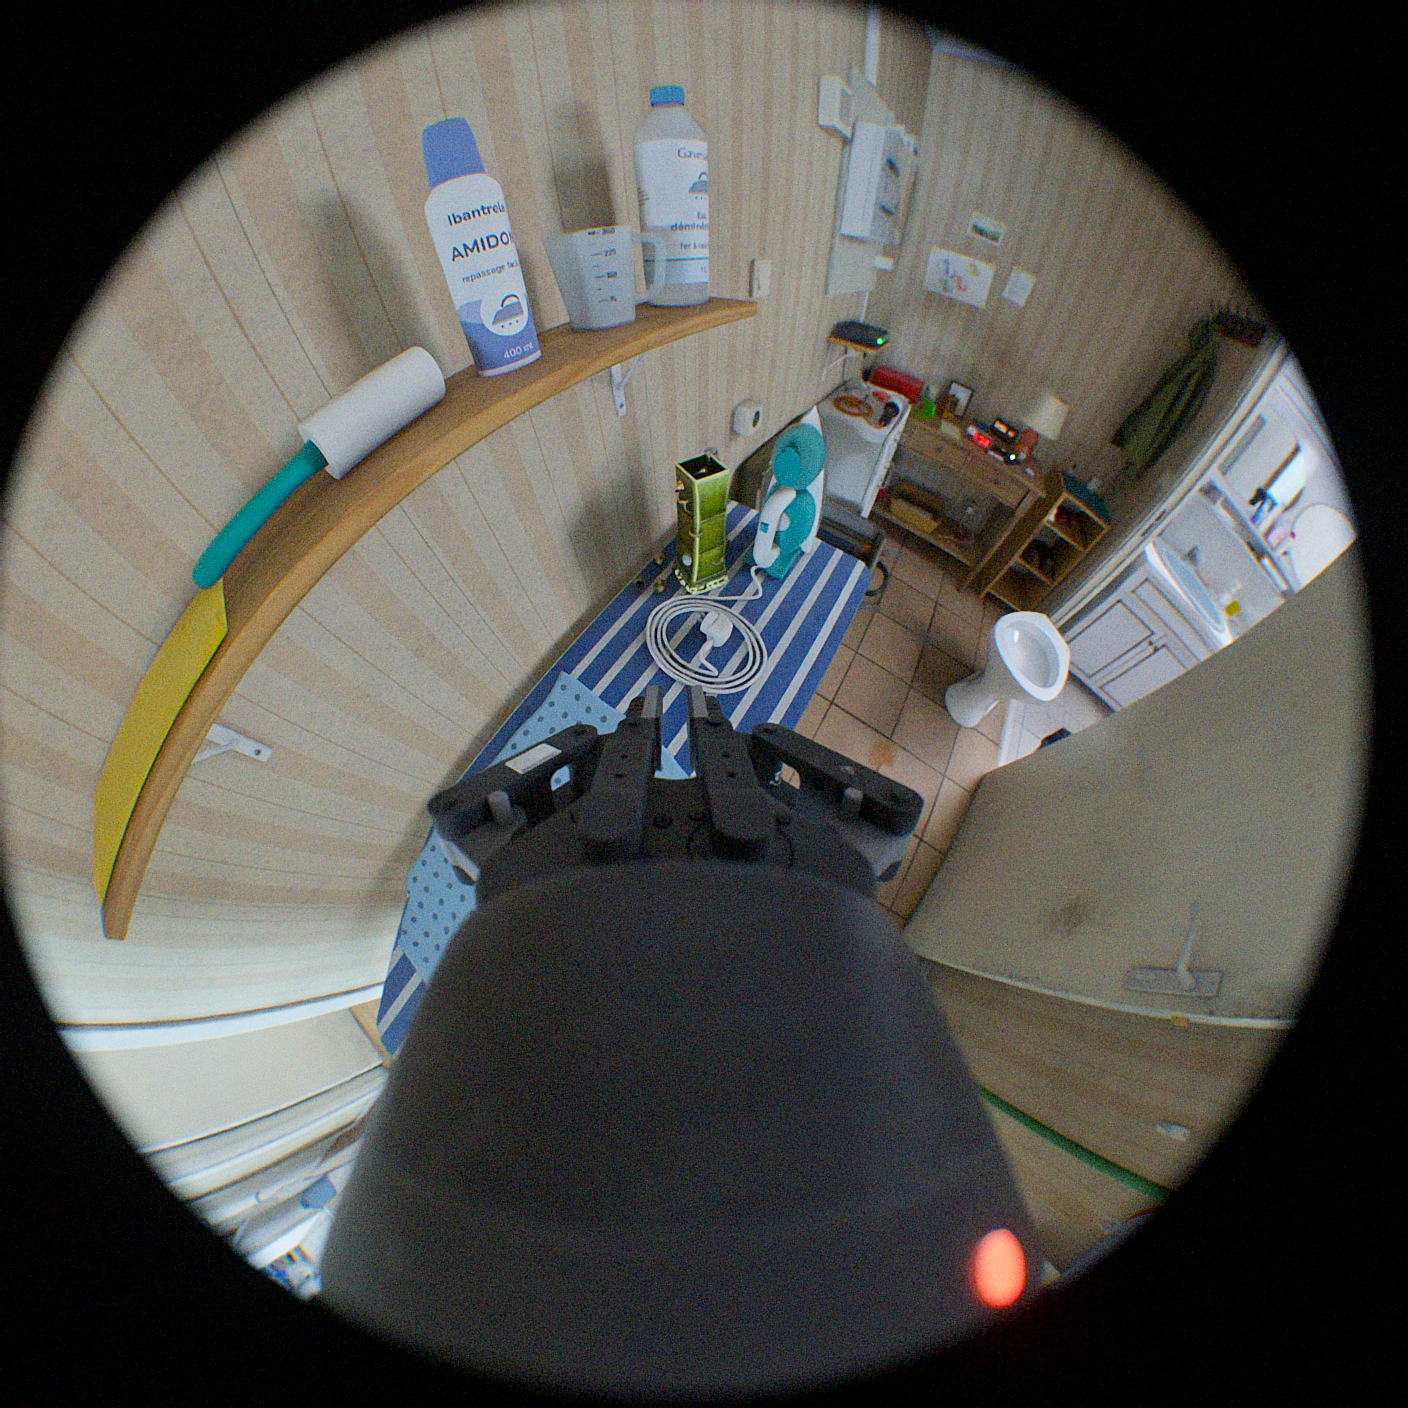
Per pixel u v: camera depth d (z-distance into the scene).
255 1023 0.248
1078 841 0.576
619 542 0.630
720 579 0.626
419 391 0.175
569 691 0.561
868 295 0.860
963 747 1.345
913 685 1.484
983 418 1.215
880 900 1.127
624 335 0.237
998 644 1.095
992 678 1.155
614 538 0.612
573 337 0.249
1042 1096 0.284
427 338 0.201
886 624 1.627
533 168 0.134
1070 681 1.435
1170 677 0.873
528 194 0.154
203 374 0.074
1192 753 0.329
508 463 0.360
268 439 0.145
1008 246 0.521
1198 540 0.654
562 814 0.080
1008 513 1.474
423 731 0.454
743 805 0.070
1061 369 0.767
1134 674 1.048
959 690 1.384
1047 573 1.296
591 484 0.492
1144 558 0.754
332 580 0.256
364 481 0.162
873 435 0.986
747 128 0.183
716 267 0.376
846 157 0.293
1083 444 0.919
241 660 0.123
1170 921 0.226
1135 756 0.509
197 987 0.163
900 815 0.076
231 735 0.205
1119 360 0.530
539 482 0.414
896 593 1.708
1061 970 0.396
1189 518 0.649
